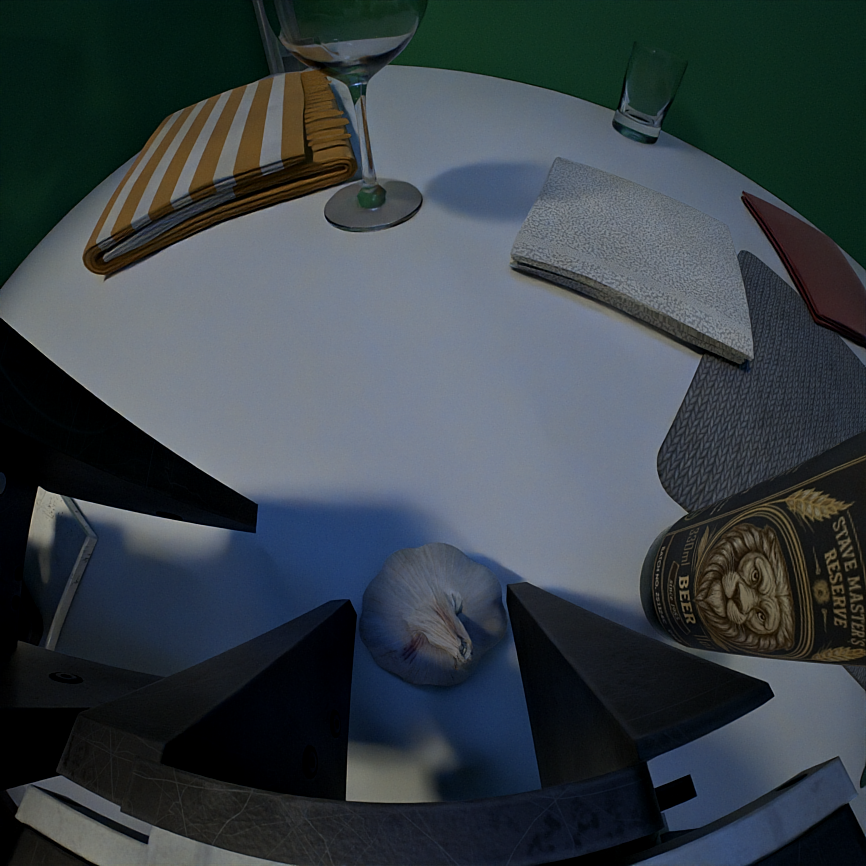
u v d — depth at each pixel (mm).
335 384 181
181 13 221
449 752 124
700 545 106
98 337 199
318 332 193
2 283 247
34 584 128
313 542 155
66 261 244
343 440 171
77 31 139
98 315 208
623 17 216
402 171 251
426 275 207
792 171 257
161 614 140
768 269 228
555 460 169
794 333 202
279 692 60
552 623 73
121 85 238
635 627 142
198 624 140
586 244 193
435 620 103
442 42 341
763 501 82
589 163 268
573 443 172
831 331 208
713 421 173
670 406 179
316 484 164
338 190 243
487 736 127
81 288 223
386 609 110
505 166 257
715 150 309
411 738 126
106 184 306
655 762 117
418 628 103
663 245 197
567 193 214
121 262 217
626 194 219
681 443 168
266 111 249
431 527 158
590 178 224
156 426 174
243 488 163
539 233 196
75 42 147
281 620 143
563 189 216
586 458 169
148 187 209
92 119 238
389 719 129
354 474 166
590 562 153
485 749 124
